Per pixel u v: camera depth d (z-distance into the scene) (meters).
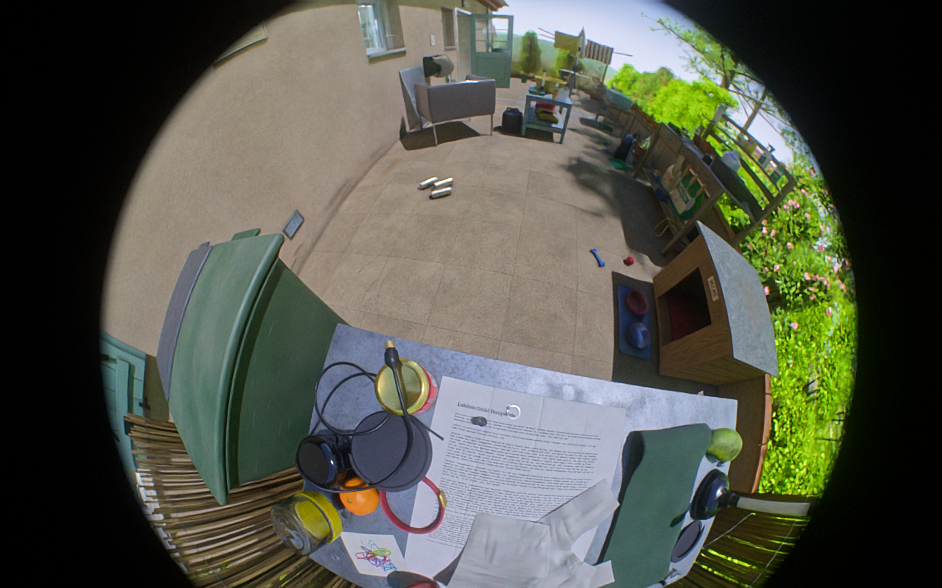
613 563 0.194
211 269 0.265
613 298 1.217
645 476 0.242
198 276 0.284
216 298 0.234
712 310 0.656
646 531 0.208
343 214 1.476
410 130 1.986
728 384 0.891
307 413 0.461
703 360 0.687
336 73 0.597
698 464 0.231
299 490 0.460
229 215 0.556
